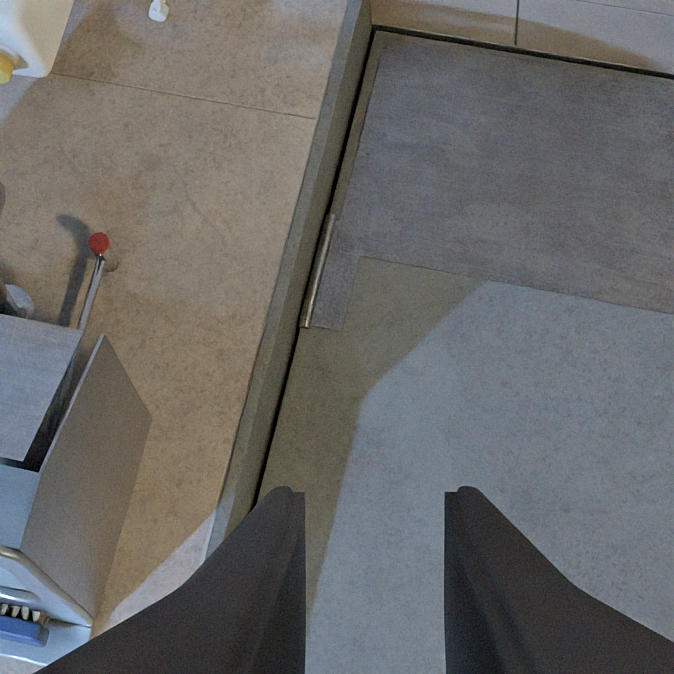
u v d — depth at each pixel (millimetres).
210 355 1856
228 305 1876
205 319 1872
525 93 2059
